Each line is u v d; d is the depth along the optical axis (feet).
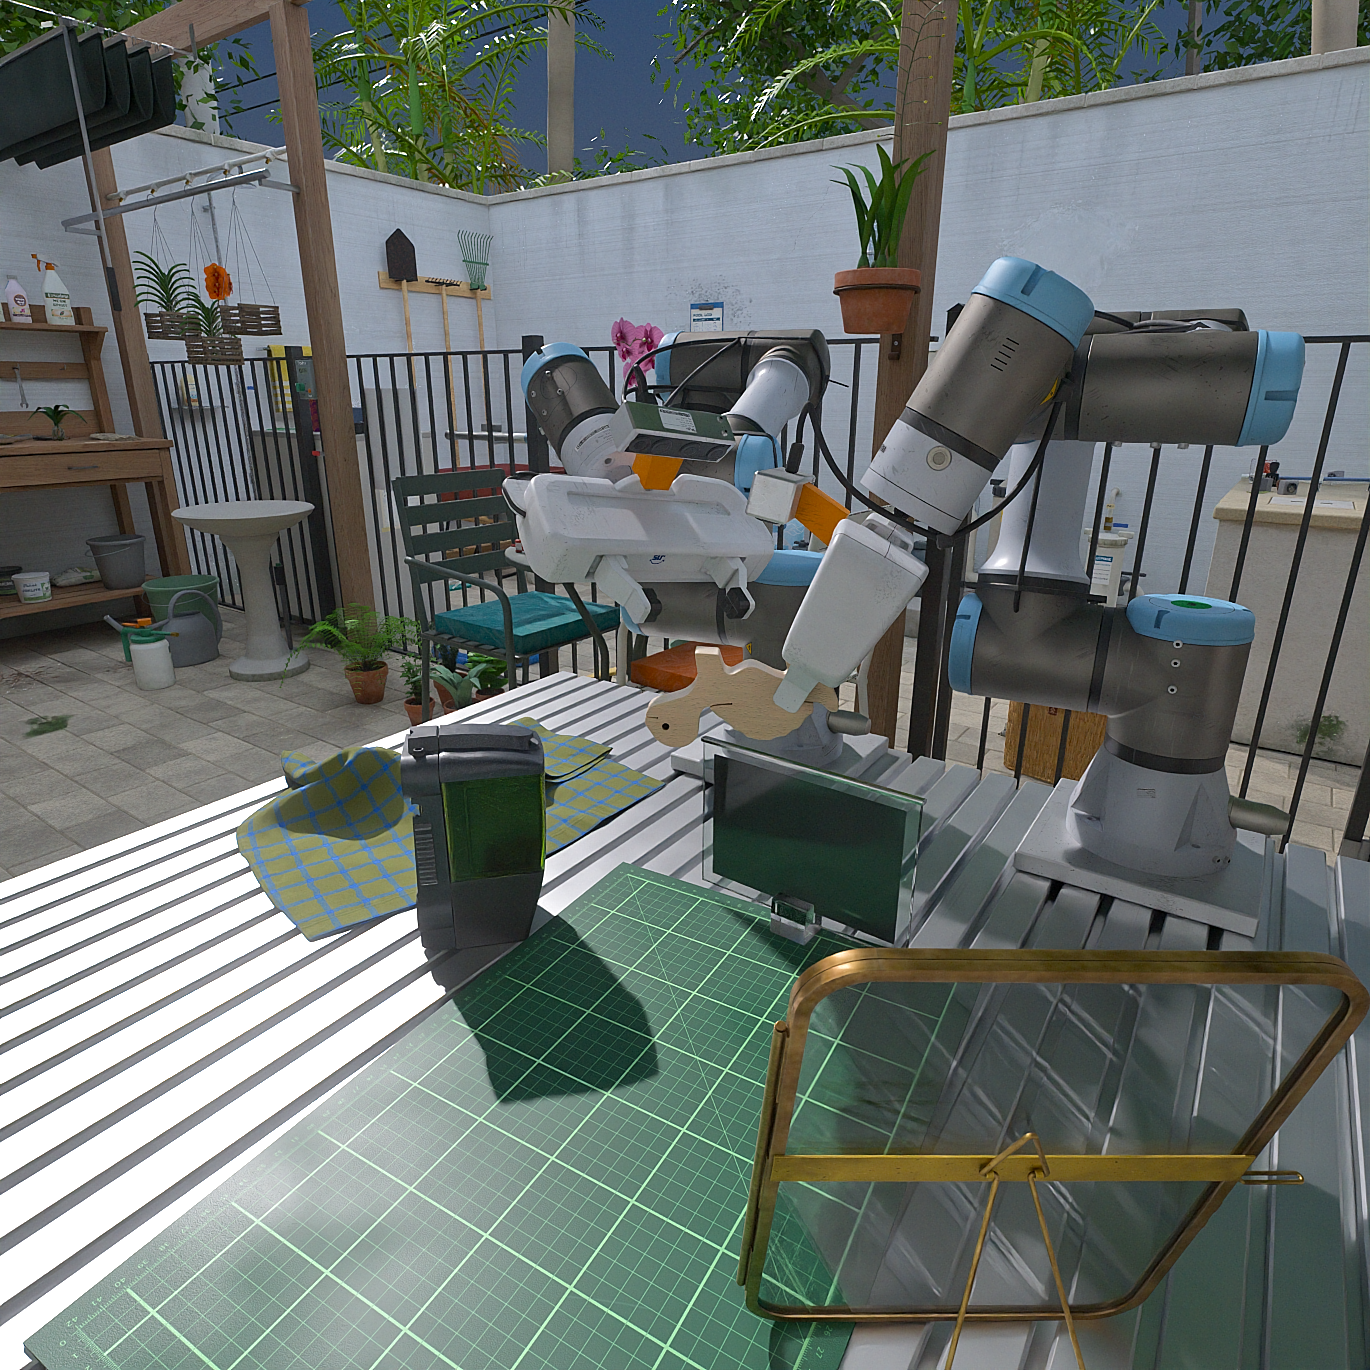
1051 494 2.294
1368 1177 1.443
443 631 7.896
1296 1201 1.400
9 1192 1.407
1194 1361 1.168
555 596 8.608
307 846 2.458
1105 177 12.083
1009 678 2.339
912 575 1.430
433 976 1.932
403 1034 1.789
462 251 18.110
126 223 13.252
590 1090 1.609
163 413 14.183
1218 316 2.117
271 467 12.530
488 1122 1.538
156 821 7.524
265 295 15.165
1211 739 2.177
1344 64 10.357
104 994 1.874
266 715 9.975
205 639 11.814
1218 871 2.252
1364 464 11.261
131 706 10.238
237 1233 1.333
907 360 6.328
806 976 0.810
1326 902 2.222
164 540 13.942
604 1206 1.380
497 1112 1.559
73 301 12.887
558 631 7.578
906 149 5.957
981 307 1.482
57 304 12.332
